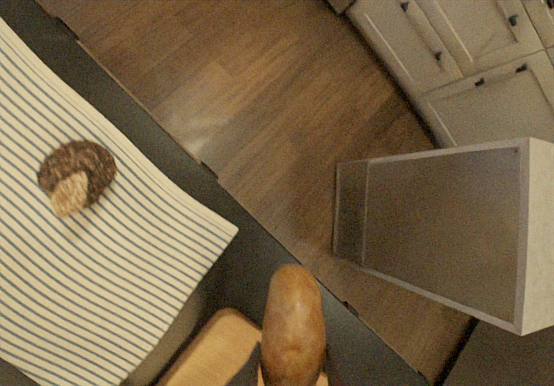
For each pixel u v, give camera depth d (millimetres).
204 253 280
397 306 1553
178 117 1141
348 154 1439
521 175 623
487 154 703
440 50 1167
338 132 1418
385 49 1360
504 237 650
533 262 610
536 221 615
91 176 206
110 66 1048
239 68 1236
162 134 268
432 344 1660
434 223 847
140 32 1087
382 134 1522
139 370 256
